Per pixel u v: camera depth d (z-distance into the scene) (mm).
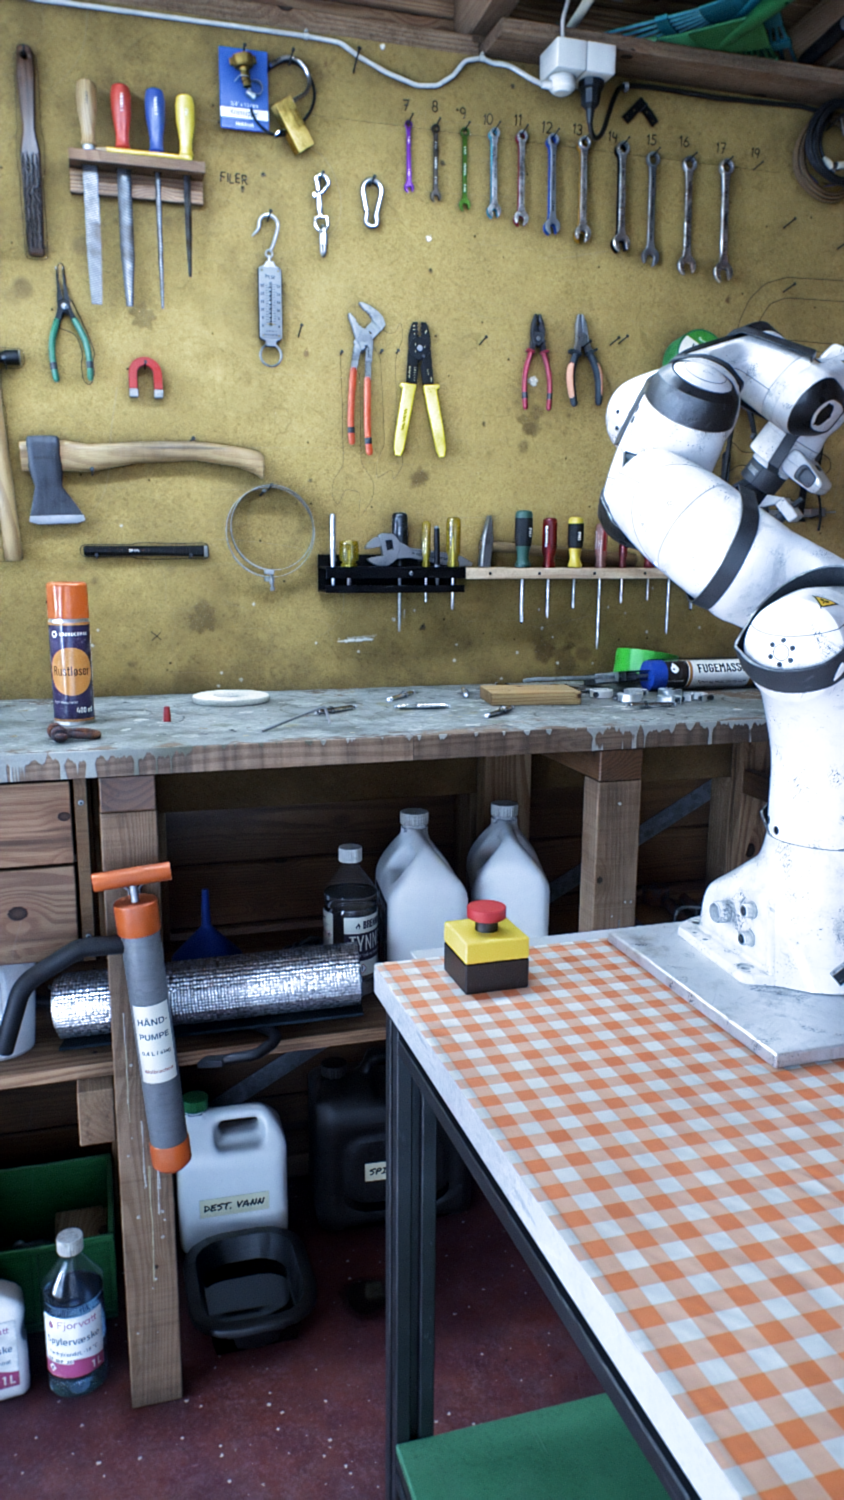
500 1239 1909
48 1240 1892
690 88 1882
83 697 1509
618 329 1930
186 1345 1652
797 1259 666
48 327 1660
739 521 1044
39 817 1337
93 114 1587
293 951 1554
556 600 1998
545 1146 789
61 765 1321
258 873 2047
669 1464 589
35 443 1664
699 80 1858
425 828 1747
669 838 2301
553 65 1720
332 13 1791
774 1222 702
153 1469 1431
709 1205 720
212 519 1788
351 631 1895
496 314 1860
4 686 1744
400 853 1732
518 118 1806
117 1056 1420
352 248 1769
